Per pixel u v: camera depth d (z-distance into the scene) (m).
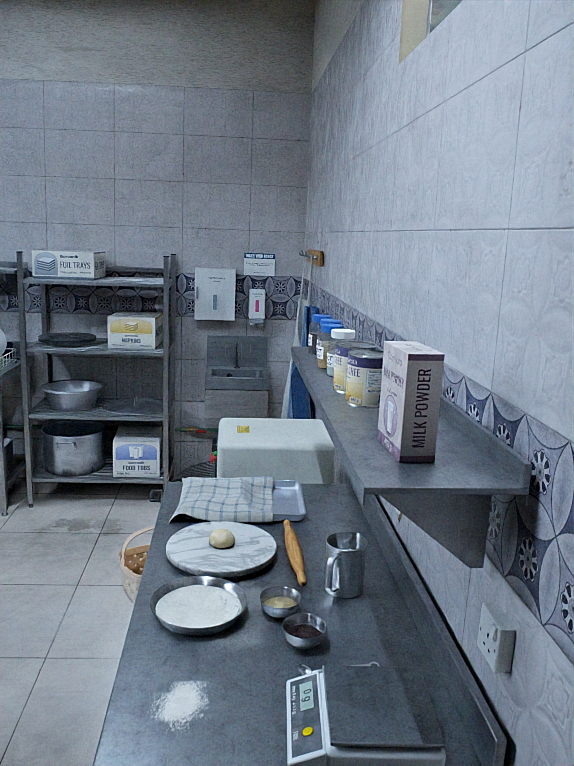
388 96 2.111
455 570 1.399
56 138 4.224
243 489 2.239
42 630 2.923
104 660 2.739
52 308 4.457
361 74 2.577
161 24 4.125
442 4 1.925
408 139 1.858
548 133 1.021
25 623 2.968
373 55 2.355
